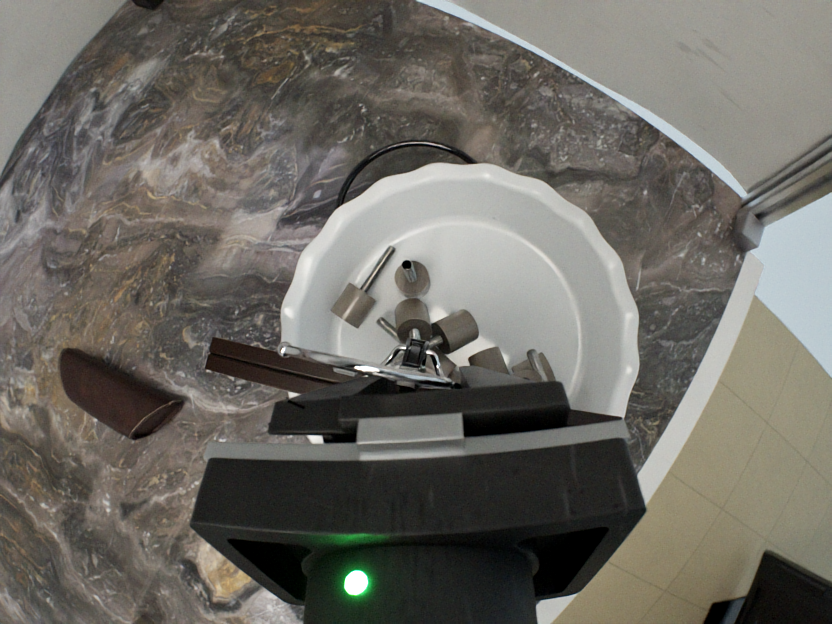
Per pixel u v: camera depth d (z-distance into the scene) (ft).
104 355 1.349
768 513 3.151
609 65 1.196
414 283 1.101
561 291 1.161
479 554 0.263
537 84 1.329
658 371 1.195
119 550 1.263
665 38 0.935
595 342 1.096
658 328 1.209
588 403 1.057
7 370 1.398
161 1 1.546
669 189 1.252
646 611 3.177
